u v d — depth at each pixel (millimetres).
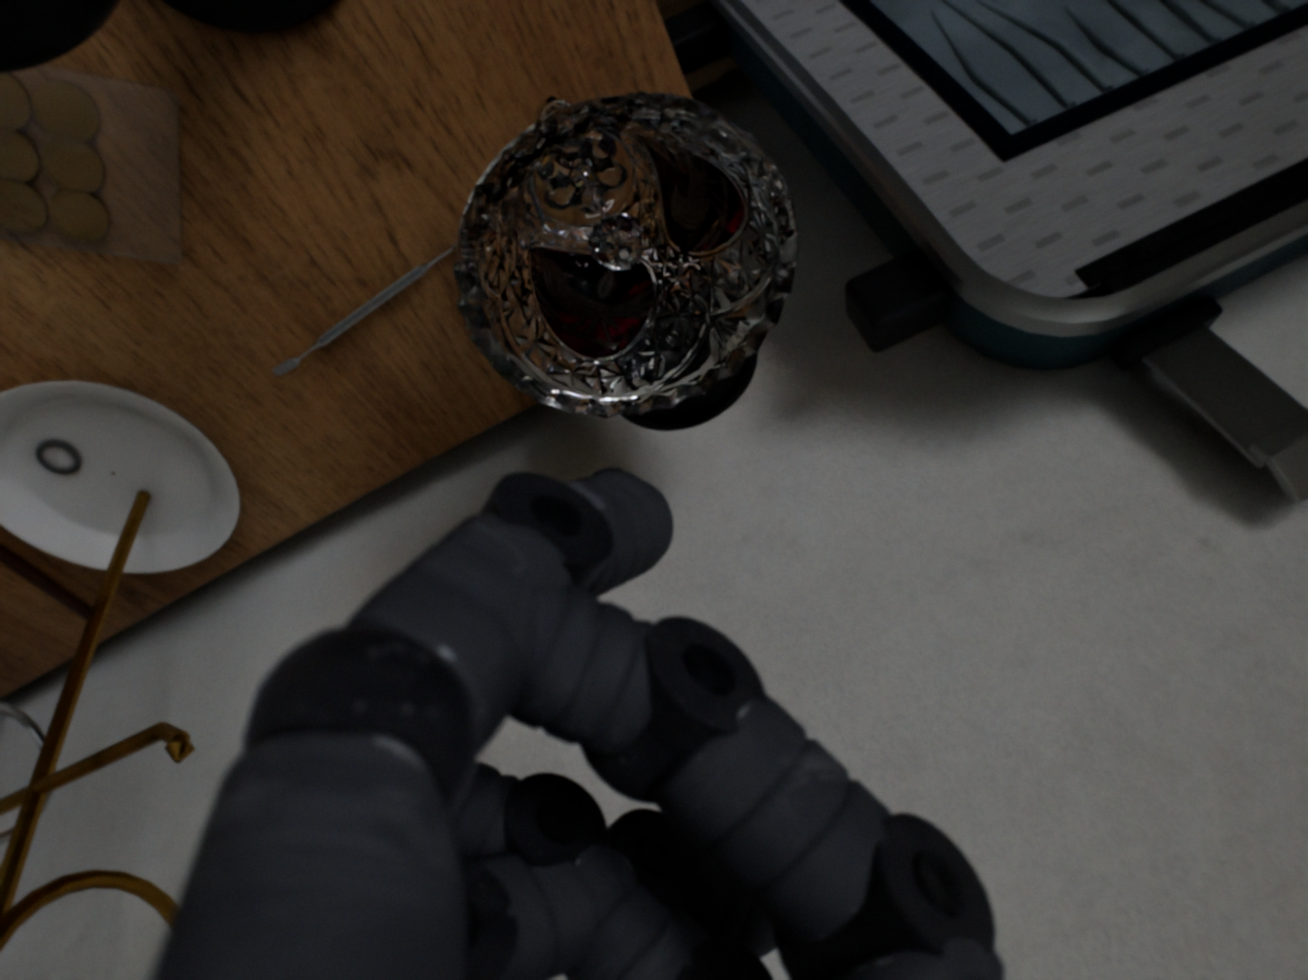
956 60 308
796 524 295
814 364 351
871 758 223
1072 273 258
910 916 59
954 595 247
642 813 99
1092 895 173
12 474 300
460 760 51
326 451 358
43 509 319
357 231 283
